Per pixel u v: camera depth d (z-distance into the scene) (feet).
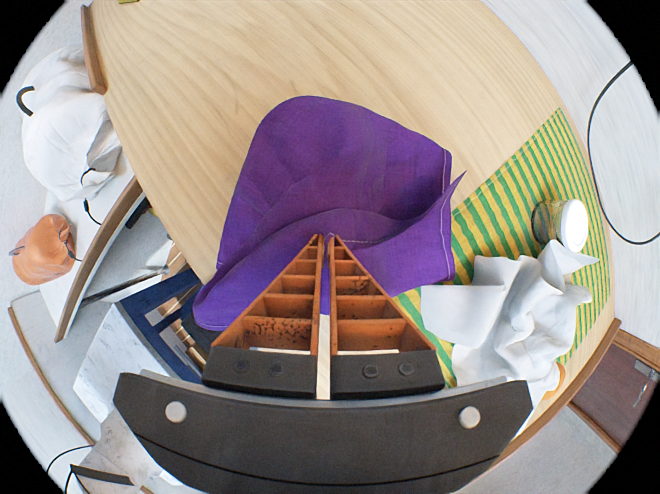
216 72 0.642
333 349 0.221
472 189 0.696
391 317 0.283
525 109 0.647
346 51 0.636
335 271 0.368
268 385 0.185
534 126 0.656
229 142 0.679
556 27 0.336
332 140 0.491
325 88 0.657
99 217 1.352
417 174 0.681
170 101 0.653
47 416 0.959
